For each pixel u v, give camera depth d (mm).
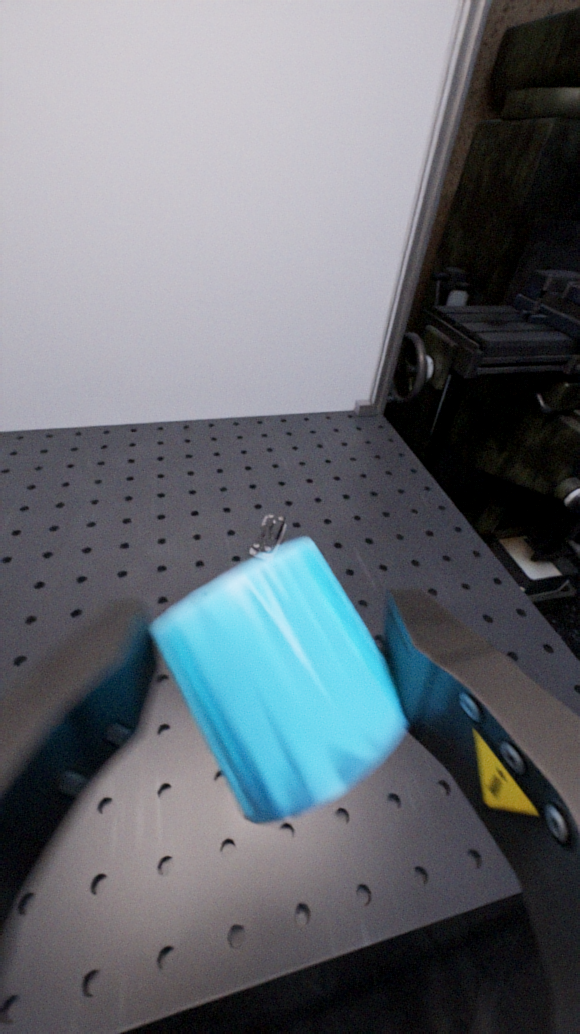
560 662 469
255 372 777
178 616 93
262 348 748
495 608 520
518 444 1094
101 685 80
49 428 763
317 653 89
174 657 96
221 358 744
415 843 339
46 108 486
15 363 672
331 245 656
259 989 799
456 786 371
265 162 566
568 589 1464
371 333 775
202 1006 779
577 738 66
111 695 83
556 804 58
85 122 502
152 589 510
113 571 527
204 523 602
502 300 1143
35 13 438
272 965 284
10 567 522
